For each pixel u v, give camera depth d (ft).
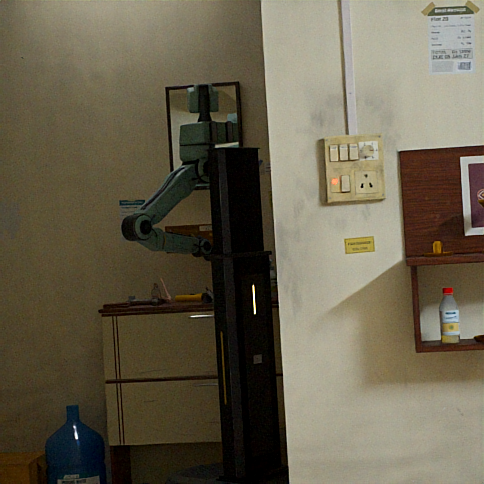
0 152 18.987
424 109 11.515
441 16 11.482
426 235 11.488
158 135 18.669
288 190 11.687
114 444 17.627
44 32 18.875
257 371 15.888
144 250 18.719
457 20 11.464
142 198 18.713
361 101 11.589
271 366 16.094
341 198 11.530
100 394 18.833
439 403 11.531
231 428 15.685
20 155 18.947
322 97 11.635
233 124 16.341
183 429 17.496
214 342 17.424
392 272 11.572
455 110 11.479
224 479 15.771
